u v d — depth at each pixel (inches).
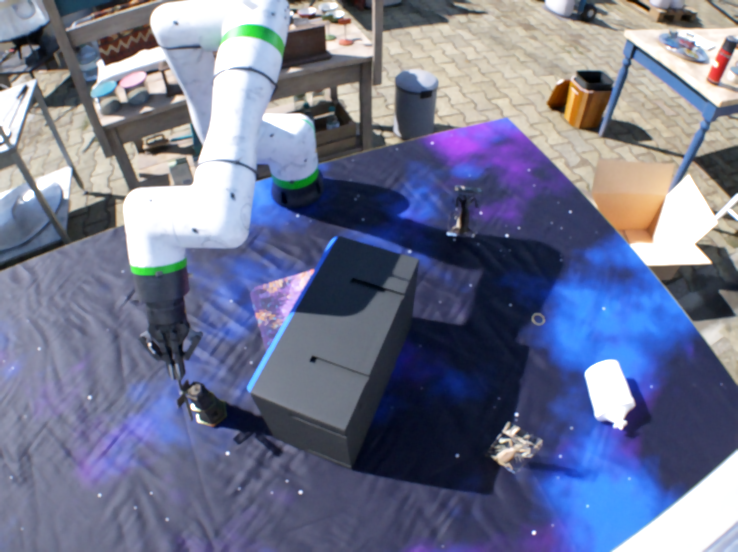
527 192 55.10
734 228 95.36
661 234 87.98
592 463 35.50
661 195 85.13
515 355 41.96
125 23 57.35
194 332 33.63
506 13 163.10
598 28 161.26
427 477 35.36
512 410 38.73
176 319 32.22
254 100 31.03
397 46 141.32
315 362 31.10
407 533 32.63
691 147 86.76
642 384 39.75
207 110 42.18
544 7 170.05
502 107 120.47
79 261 48.41
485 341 42.88
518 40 147.79
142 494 33.59
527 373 40.84
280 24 32.76
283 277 47.22
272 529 32.63
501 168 57.69
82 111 123.72
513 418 38.28
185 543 31.44
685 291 84.24
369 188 55.13
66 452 35.12
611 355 41.74
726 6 206.51
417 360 41.73
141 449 35.98
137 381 39.87
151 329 32.84
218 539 31.87
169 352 34.30
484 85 127.30
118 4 163.31
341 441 30.08
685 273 86.73
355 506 33.94
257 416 38.35
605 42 153.01
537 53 142.29
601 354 41.84
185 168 85.72
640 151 111.29
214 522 32.69
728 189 104.16
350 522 33.15
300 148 47.47
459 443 37.05
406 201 53.85
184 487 34.27
